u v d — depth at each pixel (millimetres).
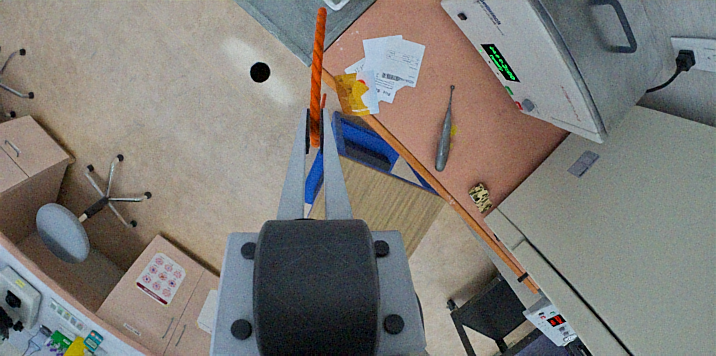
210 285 1524
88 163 1350
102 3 1050
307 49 508
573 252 423
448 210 1672
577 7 276
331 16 491
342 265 70
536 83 415
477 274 1904
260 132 1403
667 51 369
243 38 1228
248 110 1356
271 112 1372
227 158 1435
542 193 564
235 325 71
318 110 188
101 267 1514
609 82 316
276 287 65
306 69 1313
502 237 577
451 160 616
